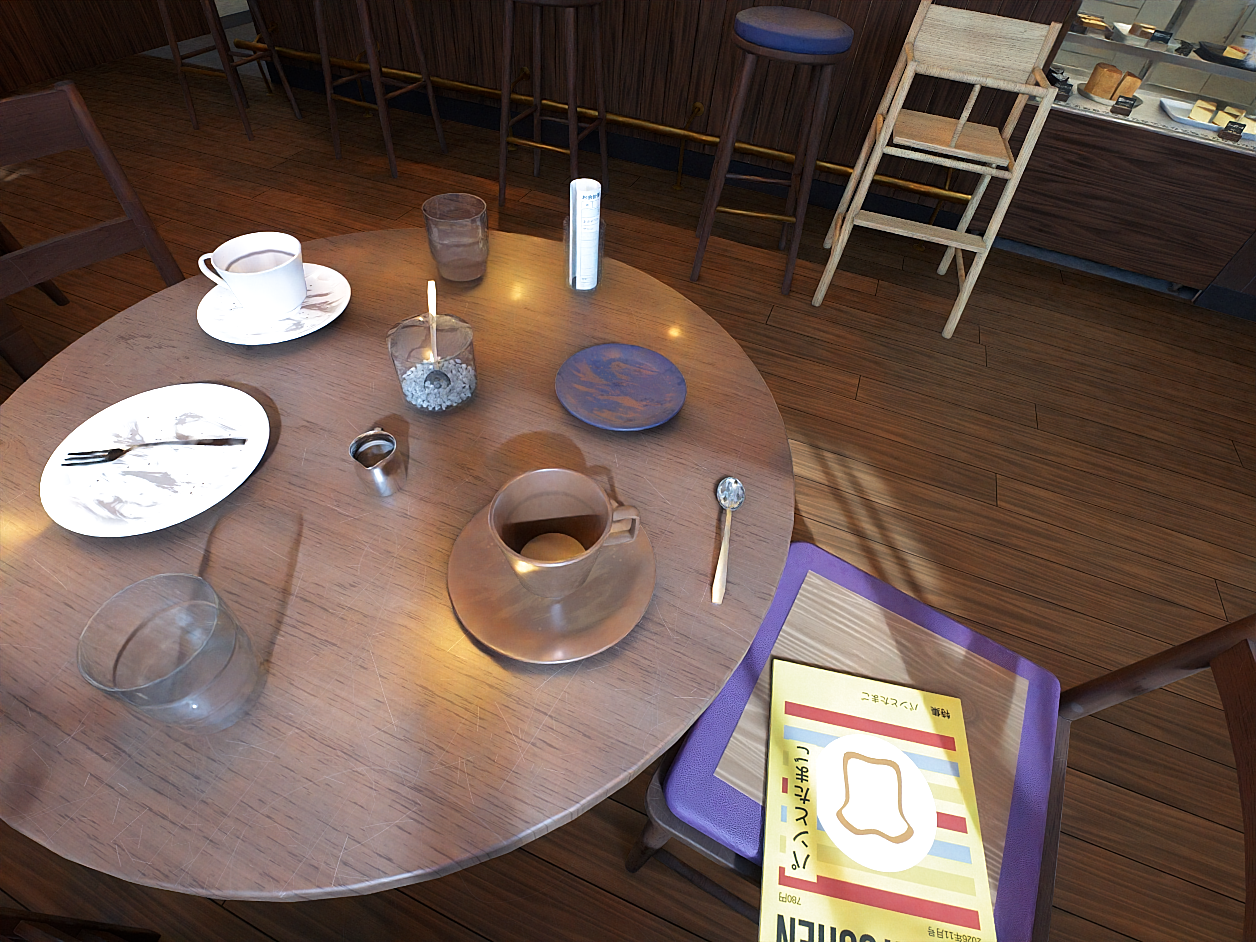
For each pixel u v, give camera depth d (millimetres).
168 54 3330
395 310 625
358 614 397
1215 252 2057
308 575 413
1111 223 2127
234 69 2678
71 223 2024
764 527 469
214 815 313
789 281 1974
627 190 2464
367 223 2140
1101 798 1004
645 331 630
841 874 530
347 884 298
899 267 2197
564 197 2381
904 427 1607
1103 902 900
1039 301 2114
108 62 3193
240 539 428
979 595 1267
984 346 1894
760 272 2096
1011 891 534
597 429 528
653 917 858
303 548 427
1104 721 1097
